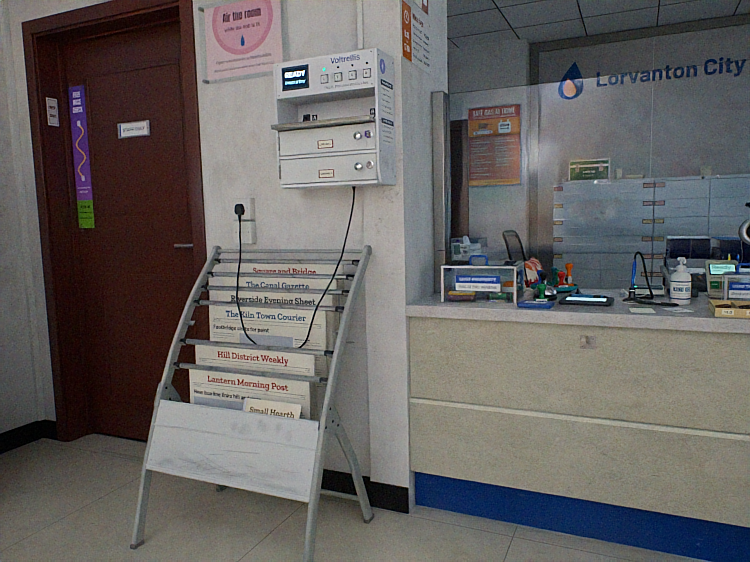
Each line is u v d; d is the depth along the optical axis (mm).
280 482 1804
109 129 2818
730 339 1711
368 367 2188
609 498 1891
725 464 1741
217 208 2433
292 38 2200
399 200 2063
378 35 2027
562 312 1875
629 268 5274
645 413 1829
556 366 1927
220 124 2379
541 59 5772
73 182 2949
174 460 1981
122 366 2959
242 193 2372
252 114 2311
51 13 2702
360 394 2249
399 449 2172
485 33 5418
